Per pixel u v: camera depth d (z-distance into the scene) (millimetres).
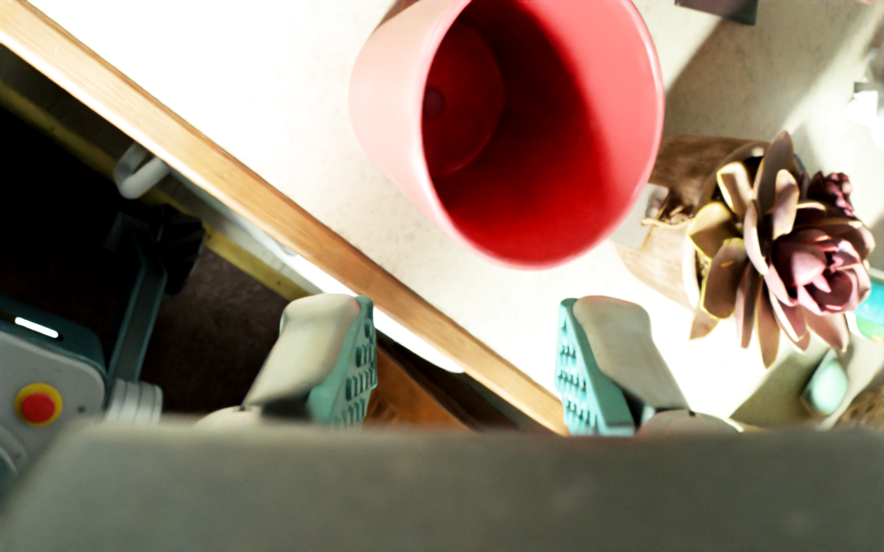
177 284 1063
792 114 456
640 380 88
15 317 714
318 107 308
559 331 112
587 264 404
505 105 338
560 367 110
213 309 1241
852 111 481
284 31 292
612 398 86
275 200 310
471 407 1186
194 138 287
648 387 87
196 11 273
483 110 336
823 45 454
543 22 288
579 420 94
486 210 303
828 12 448
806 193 335
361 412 101
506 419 1119
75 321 1134
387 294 349
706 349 477
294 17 292
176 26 271
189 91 281
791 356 532
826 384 537
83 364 717
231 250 1224
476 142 340
